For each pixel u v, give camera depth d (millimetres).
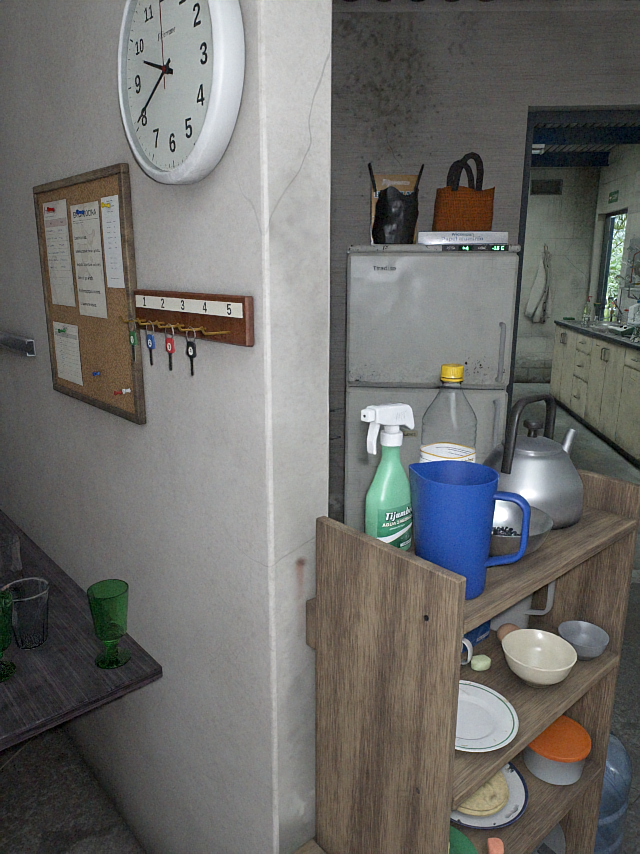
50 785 1810
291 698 1033
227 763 1165
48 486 1720
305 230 872
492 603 829
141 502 1268
